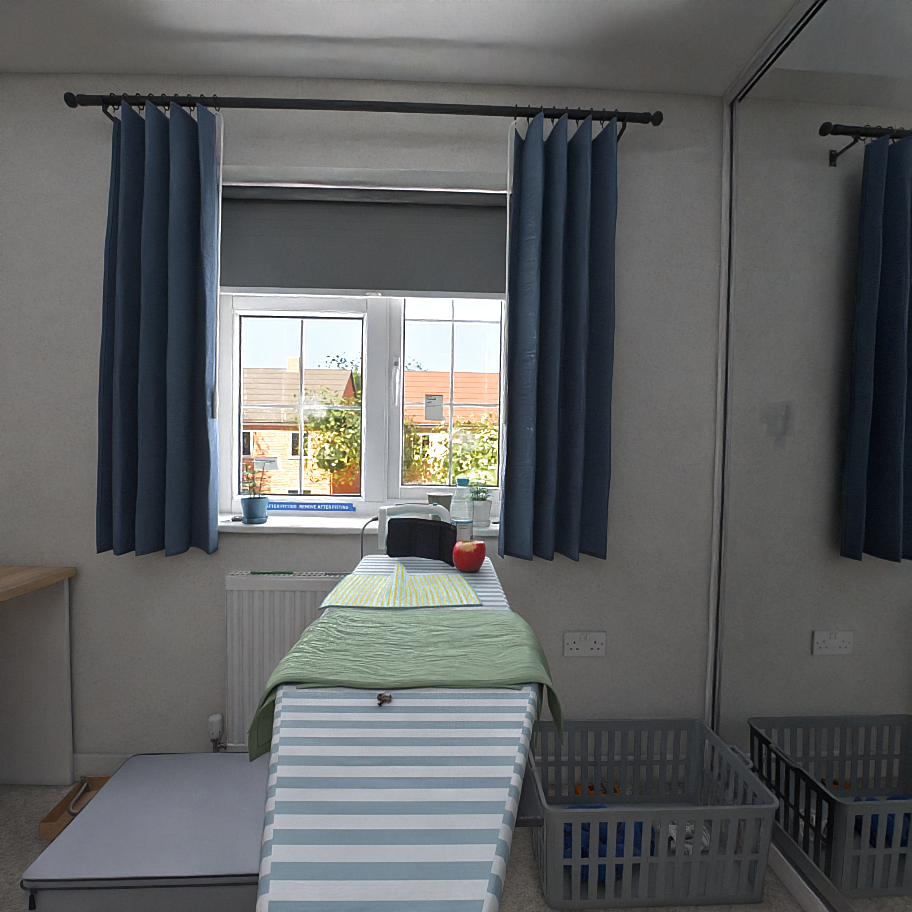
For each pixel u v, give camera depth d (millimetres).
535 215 1486
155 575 1637
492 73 1574
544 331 1570
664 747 1602
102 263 1599
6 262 1589
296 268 1746
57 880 948
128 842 1046
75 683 1640
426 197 1717
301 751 461
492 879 326
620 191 1646
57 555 1625
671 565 1692
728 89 1599
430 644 714
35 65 1540
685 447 1681
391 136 1616
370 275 1755
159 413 1525
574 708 1698
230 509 1837
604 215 1540
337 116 1608
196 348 1582
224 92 1594
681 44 1437
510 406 1584
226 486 1833
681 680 1707
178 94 1590
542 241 1602
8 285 1592
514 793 412
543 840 1261
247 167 1617
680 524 1689
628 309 1660
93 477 1621
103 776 1598
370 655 671
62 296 1598
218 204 1507
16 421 1606
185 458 1521
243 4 1327
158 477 1527
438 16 1362
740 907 1222
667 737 1603
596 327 1586
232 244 1736
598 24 1377
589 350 1611
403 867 333
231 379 1822
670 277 1661
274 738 483
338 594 944
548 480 1529
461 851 348
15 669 1598
